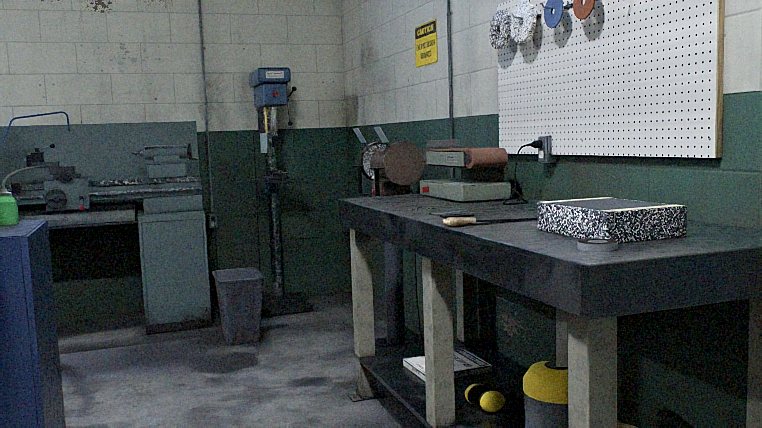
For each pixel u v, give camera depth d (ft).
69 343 13.961
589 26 7.809
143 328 14.899
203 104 16.215
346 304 16.386
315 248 17.385
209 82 16.211
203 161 16.334
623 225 5.436
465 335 10.813
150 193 14.589
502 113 9.786
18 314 7.280
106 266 15.873
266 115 15.704
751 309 5.620
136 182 14.451
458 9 11.041
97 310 15.900
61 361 12.698
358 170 12.652
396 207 8.807
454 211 7.921
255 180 15.520
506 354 10.336
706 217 6.494
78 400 10.796
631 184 7.451
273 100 15.397
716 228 6.044
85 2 15.231
